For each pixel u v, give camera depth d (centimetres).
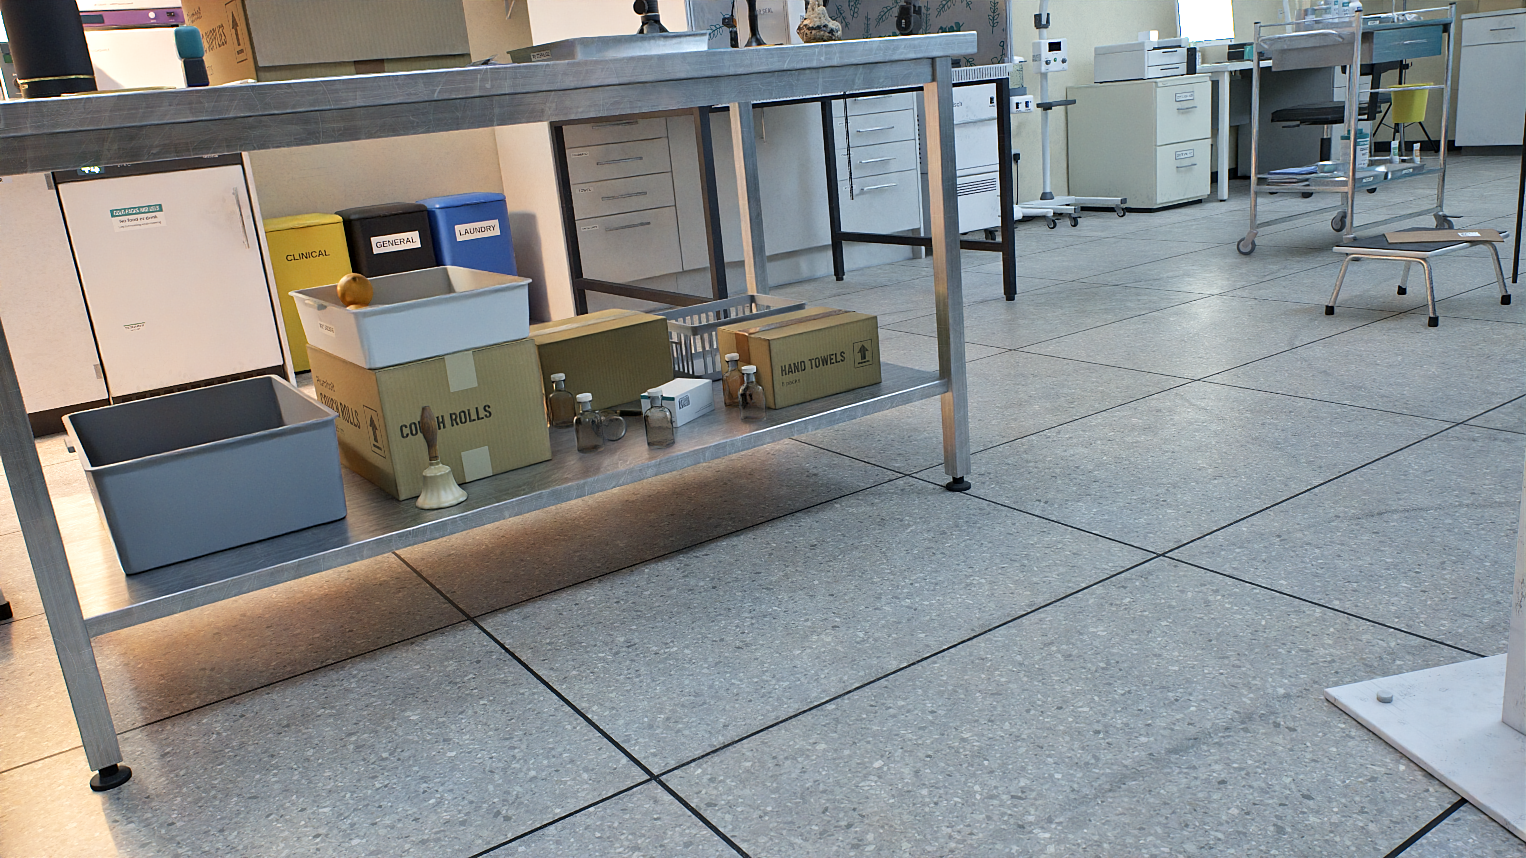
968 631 180.2
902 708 159.9
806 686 168.4
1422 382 284.9
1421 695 148.0
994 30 418.2
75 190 361.0
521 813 144.4
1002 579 197.5
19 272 356.6
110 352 374.1
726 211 496.7
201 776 160.3
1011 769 143.4
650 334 242.1
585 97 181.3
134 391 380.0
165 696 185.1
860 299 470.9
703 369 263.3
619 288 419.4
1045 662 168.5
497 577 220.1
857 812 137.9
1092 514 222.1
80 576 171.7
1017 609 185.9
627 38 186.2
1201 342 345.8
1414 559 189.7
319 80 155.5
